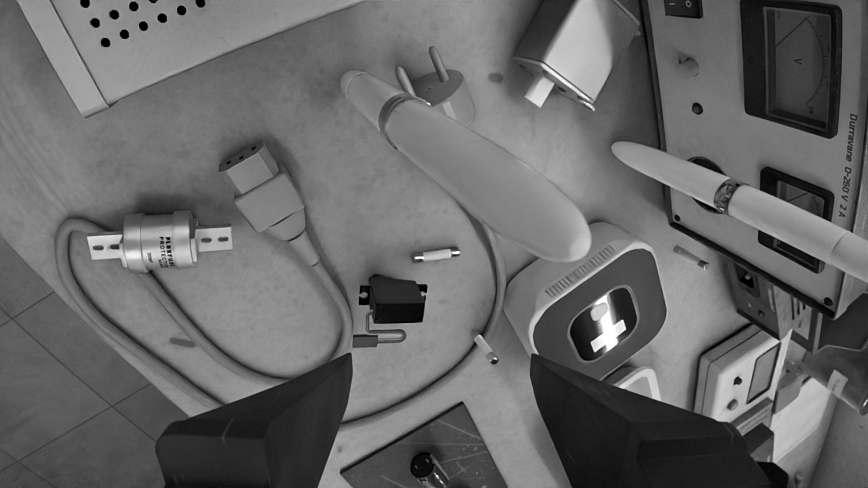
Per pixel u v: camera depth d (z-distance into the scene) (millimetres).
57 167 213
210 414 119
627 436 113
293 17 169
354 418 344
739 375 449
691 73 255
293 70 230
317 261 264
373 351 322
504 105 275
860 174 189
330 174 259
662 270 386
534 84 256
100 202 226
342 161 258
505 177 96
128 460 1235
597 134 305
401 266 300
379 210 278
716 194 234
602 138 308
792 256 252
